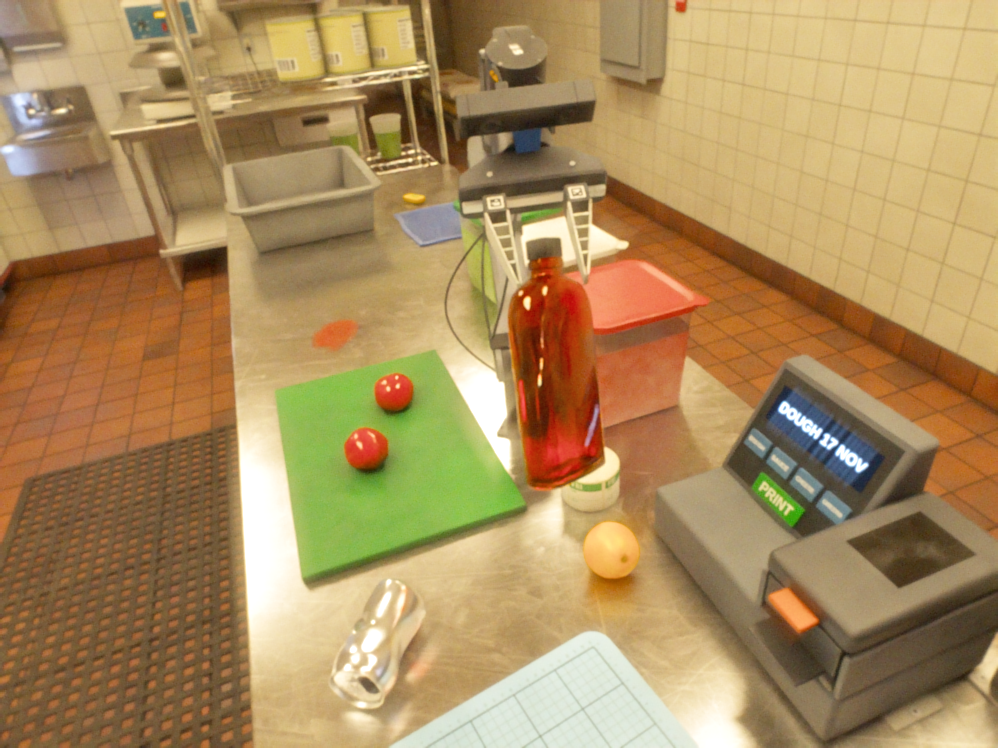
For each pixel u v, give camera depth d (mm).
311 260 1725
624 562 762
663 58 3746
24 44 3611
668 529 809
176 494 2369
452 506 904
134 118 3677
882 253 2713
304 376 1243
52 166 3671
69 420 2832
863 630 543
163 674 1761
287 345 1350
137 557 2125
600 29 4064
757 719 644
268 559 866
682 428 1029
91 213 4192
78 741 1624
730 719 646
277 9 4030
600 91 4535
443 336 1332
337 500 932
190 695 1706
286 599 809
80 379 3118
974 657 645
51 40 3641
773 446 780
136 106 3988
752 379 2711
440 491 931
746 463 808
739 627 706
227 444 2595
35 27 3566
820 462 725
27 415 2889
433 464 982
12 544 2217
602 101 4544
